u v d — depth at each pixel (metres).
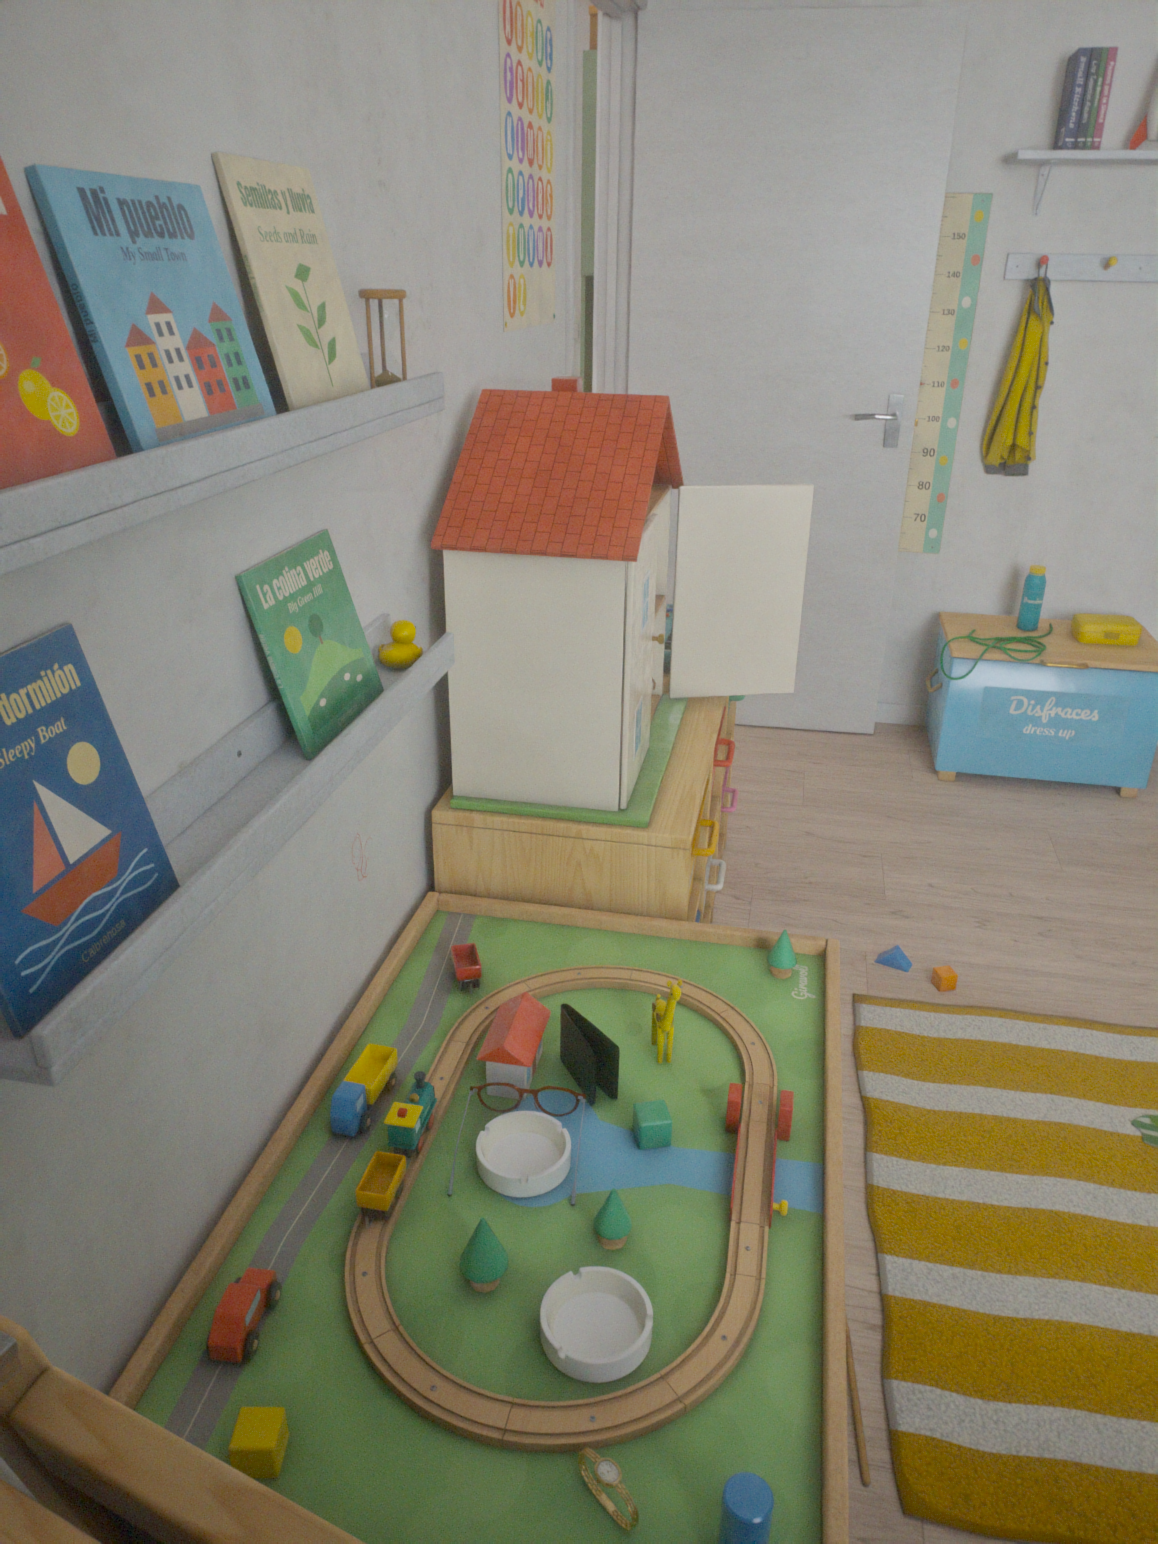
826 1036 1.489
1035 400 3.192
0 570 0.652
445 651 1.504
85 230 0.823
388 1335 1.073
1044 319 3.137
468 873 1.802
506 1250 1.183
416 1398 1.014
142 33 0.903
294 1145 1.318
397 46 1.414
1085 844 3.018
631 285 3.231
